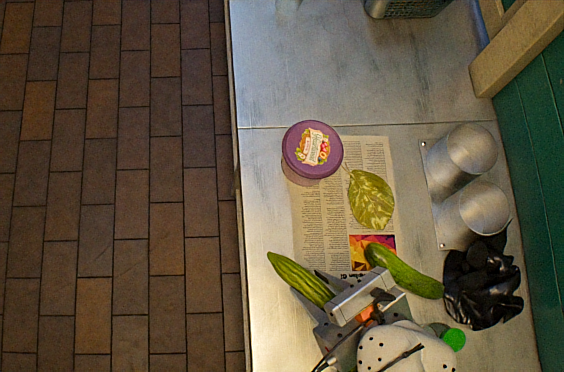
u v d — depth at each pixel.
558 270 0.924
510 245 1.067
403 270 1.012
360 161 1.149
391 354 0.567
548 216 0.974
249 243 1.079
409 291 1.036
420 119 1.190
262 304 1.030
